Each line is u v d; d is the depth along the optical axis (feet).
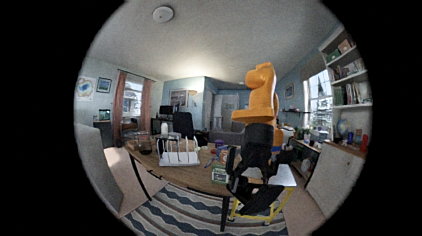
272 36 3.503
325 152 1.789
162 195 2.191
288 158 3.978
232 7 2.033
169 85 11.715
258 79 0.848
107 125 3.365
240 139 5.209
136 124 6.483
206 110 12.515
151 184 2.565
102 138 2.602
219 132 5.514
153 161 1.384
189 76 10.811
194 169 1.454
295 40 3.097
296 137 4.636
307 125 4.699
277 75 8.749
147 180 2.699
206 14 2.458
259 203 0.333
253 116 0.548
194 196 2.661
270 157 0.624
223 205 1.042
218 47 5.295
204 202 2.407
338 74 1.307
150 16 1.543
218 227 1.248
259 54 5.655
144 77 7.988
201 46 5.119
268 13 1.986
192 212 1.788
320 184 1.337
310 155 3.716
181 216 1.470
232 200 2.596
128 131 6.027
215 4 1.871
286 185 1.133
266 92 0.732
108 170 0.823
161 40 3.724
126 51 3.130
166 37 3.595
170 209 1.630
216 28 3.491
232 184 0.531
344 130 1.216
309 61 3.668
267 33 3.379
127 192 1.254
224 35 4.070
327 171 1.310
